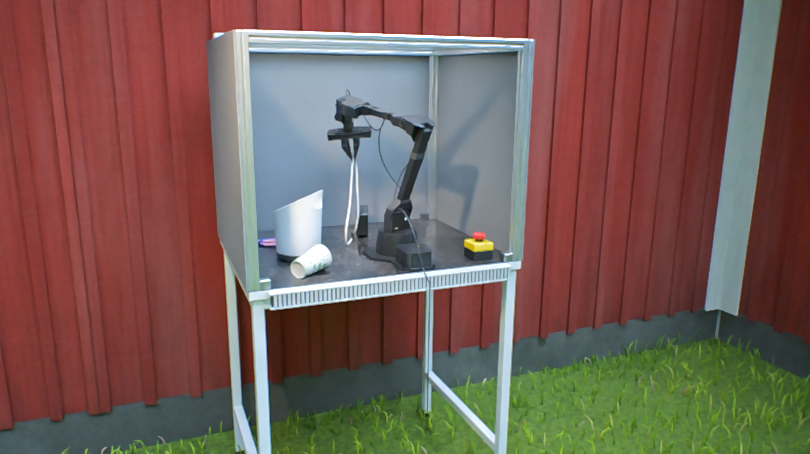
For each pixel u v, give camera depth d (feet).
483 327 9.849
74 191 7.282
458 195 7.816
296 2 7.778
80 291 7.544
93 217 7.460
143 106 7.397
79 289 7.535
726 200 11.192
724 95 10.641
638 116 10.123
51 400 7.696
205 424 8.555
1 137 6.936
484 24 8.776
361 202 8.134
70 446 7.953
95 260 7.536
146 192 7.618
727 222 11.322
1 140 6.942
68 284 7.520
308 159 7.750
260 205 7.655
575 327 10.608
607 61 9.670
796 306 10.366
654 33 9.825
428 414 9.101
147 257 7.788
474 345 9.917
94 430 8.020
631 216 10.468
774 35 10.284
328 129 7.761
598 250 10.426
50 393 7.673
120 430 8.143
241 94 5.196
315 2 7.863
